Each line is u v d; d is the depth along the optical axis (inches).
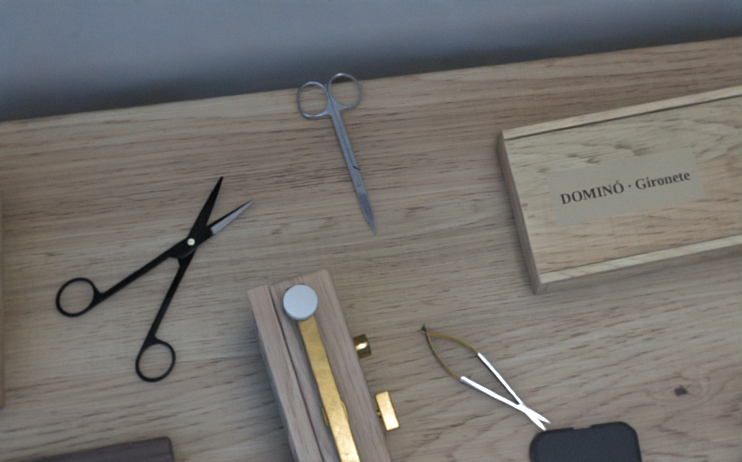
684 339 40.30
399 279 40.51
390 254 40.73
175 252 40.26
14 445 38.62
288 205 41.06
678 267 40.96
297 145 41.64
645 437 39.39
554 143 40.64
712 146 40.80
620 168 40.46
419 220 41.08
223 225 40.61
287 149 41.59
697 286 40.80
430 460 38.95
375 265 40.61
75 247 40.41
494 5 40.81
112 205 40.84
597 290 40.64
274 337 35.89
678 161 40.60
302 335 35.43
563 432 38.86
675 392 39.81
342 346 35.89
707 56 43.07
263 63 42.31
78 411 38.97
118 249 40.44
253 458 38.77
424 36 42.12
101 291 40.04
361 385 35.60
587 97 42.49
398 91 42.31
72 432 38.79
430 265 40.67
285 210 41.01
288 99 42.08
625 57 42.95
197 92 43.63
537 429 39.33
